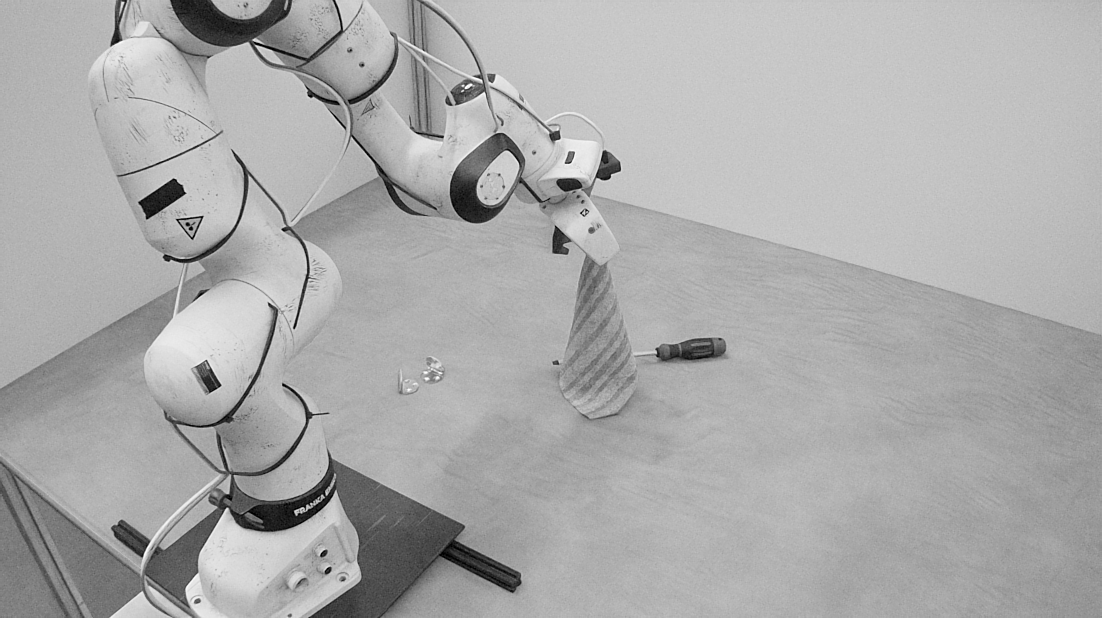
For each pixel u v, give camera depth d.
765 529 1.086
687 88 1.709
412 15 1.962
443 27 1.965
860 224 1.640
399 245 1.750
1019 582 0.988
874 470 1.176
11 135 1.223
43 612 1.905
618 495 1.143
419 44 1.989
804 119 1.605
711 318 1.517
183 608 1.024
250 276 0.818
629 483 1.163
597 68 1.799
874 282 1.626
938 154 1.492
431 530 1.053
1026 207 1.443
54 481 1.141
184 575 0.977
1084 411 1.274
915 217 1.571
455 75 2.012
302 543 0.923
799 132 1.623
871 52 1.475
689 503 1.129
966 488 1.138
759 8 1.551
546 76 1.877
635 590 1.004
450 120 1.004
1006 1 1.307
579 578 1.021
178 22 0.701
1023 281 1.506
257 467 0.872
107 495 1.122
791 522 1.095
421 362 1.403
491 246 1.746
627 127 1.828
